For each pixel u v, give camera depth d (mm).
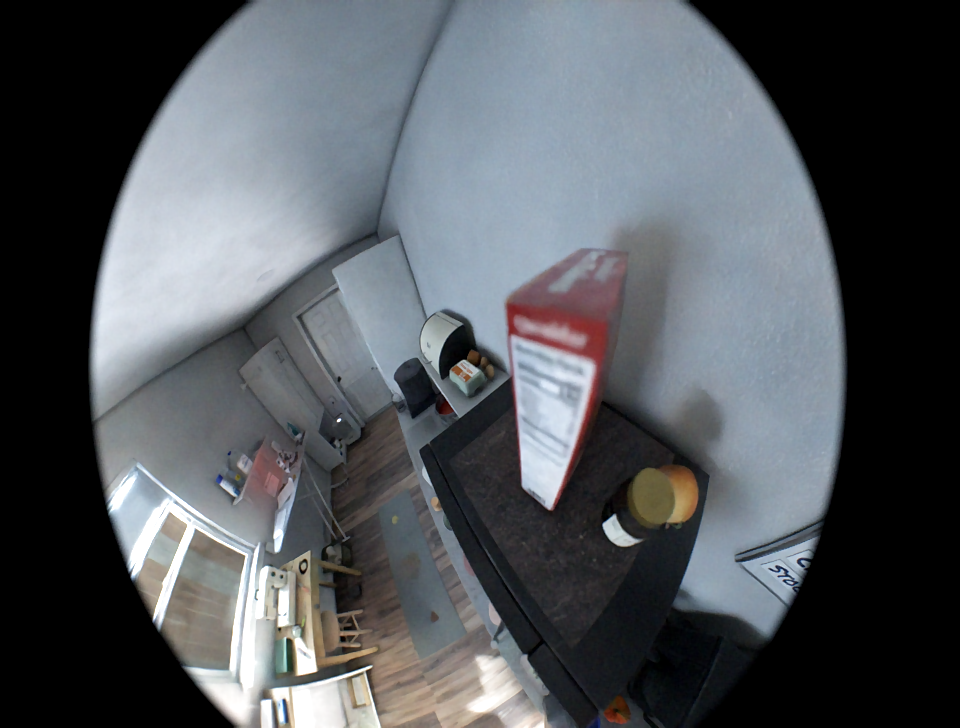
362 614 909
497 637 144
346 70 135
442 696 424
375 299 1261
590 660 67
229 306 691
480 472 301
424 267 1028
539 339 96
